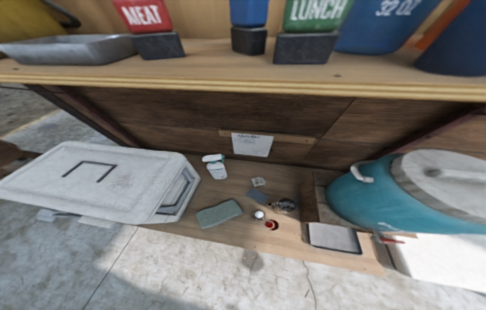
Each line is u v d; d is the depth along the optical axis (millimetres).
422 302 958
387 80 130
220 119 620
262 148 734
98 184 484
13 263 1191
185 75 160
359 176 343
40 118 2833
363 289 1011
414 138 499
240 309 966
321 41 147
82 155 585
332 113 495
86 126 2575
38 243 1289
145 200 438
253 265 1125
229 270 1109
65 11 286
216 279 1076
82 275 1121
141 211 417
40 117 2861
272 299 993
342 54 196
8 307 1013
